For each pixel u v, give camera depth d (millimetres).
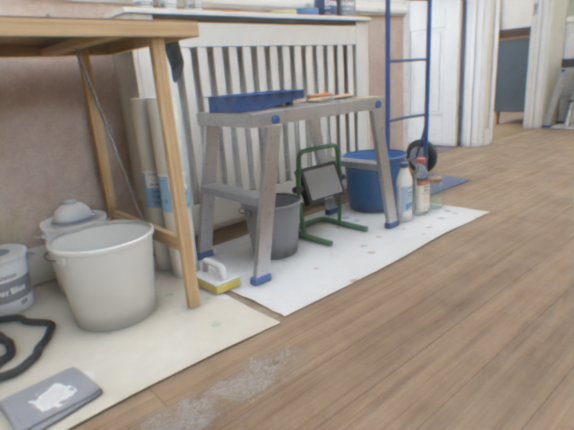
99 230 1324
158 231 1321
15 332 1216
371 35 2426
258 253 1367
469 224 1793
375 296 1275
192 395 924
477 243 1598
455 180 2463
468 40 3280
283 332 1128
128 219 1473
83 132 1555
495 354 985
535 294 1224
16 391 975
